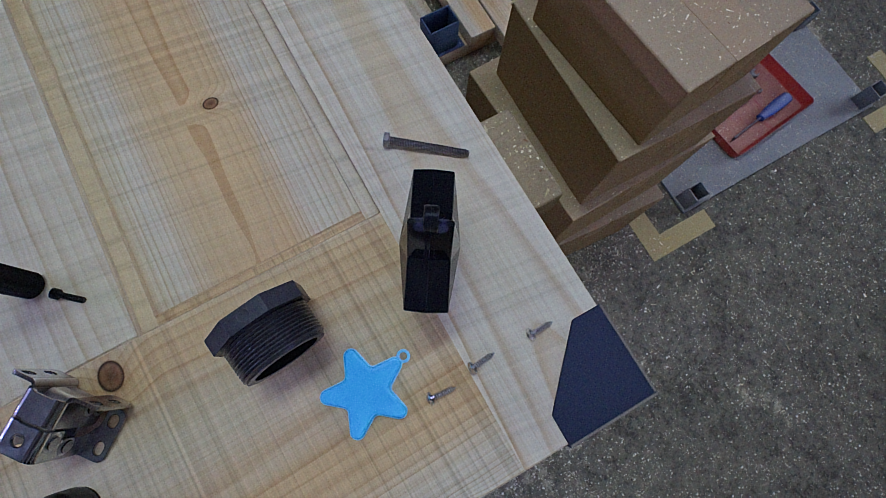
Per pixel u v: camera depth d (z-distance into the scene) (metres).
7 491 0.323
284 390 0.342
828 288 1.183
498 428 0.339
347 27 0.416
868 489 1.073
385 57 0.410
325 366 0.347
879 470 1.083
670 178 1.234
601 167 0.646
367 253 0.368
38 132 0.387
